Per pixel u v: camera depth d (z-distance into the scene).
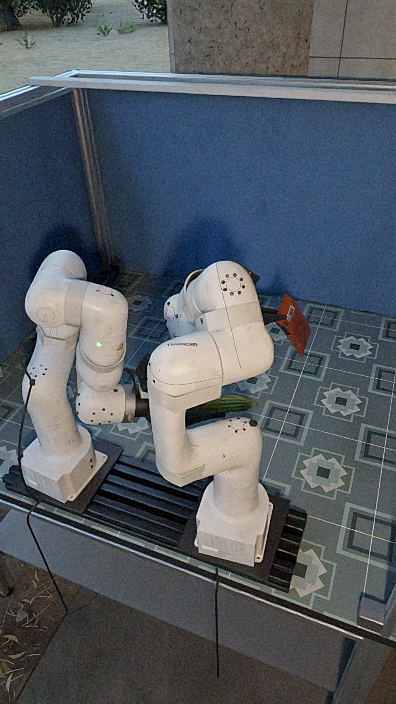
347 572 0.934
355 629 0.866
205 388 0.647
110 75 1.402
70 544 1.522
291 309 1.085
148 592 1.399
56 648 1.510
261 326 0.659
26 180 1.395
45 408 0.920
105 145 1.589
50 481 0.986
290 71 1.394
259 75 1.429
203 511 0.909
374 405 1.267
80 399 0.933
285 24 1.331
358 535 0.991
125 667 1.463
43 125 1.416
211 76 1.325
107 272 1.848
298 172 1.410
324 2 1.276
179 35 1.444
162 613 1.353
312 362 1.406
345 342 1.471
